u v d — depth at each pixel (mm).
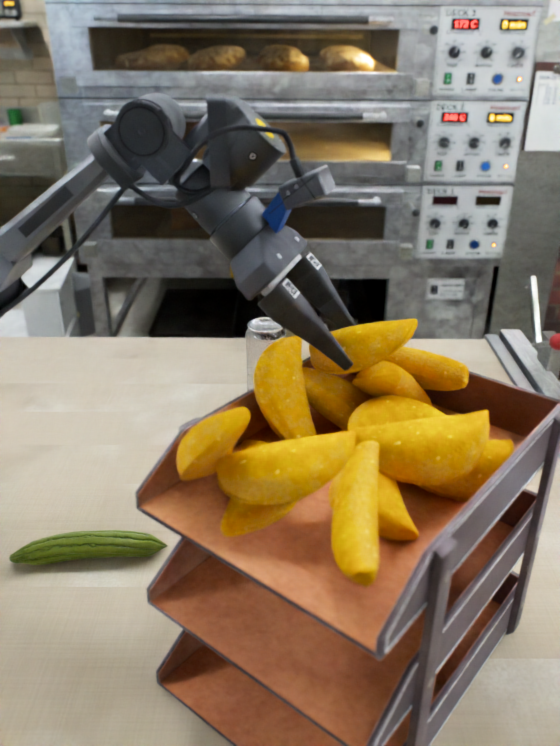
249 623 639
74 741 666
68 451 1103
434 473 583
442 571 493
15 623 793
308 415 678
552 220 2879
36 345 1449
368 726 548
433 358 709
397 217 2806
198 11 2459
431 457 581
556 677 734
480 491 547
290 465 544
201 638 624
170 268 2985
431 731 648
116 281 4362
